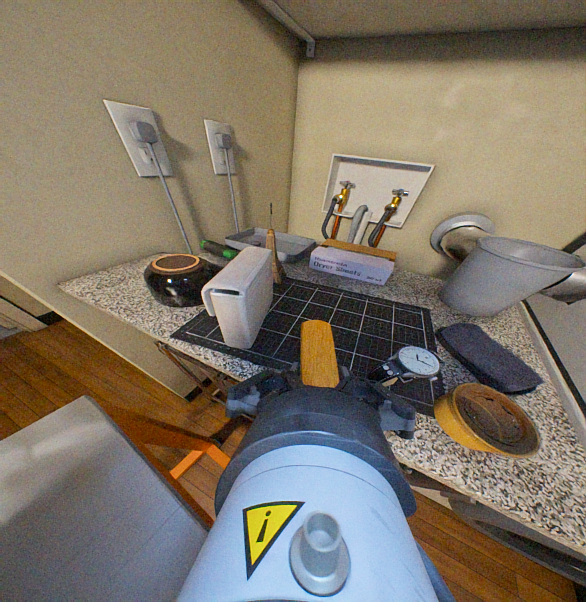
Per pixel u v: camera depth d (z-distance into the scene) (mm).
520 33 383
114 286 359
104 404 268
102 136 312
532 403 249
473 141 502
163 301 319
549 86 409
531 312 514
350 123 576
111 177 344
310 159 683
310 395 109
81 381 1002
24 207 284
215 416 930
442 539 688
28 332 1203
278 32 452
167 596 145
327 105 570
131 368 1080
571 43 370
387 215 604
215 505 78
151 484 191
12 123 246
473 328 308
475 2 329
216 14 351
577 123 424
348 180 676
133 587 147
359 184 670
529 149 475
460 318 376
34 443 207
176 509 180
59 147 284
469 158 526
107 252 392
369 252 482
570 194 496
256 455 78
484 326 364
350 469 67
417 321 354
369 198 687
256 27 411
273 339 291
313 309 354
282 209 806
